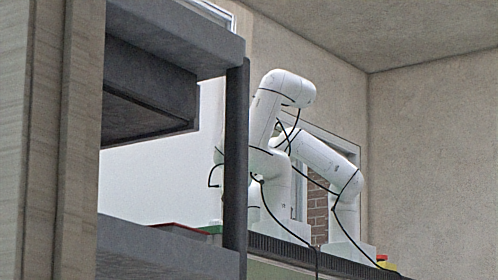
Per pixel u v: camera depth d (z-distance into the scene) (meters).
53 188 1.382
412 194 6.191
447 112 6.142
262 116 2.973
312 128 5.978
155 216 3.702
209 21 1.909
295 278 3.317
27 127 1.363
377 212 6.308
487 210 5.906
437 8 5.556
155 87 1.924
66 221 1.373
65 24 1.425
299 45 5.943
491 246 5.861
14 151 1.358
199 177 3.903
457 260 5.964
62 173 1.385
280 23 5.796
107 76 1.829
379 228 6.284
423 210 6.134
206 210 3.915
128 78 1.870
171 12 1.829
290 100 3.017
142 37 1.857
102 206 3.512
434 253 6.052
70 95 1.401
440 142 6.138
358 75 6.409
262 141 2.973
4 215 1.351
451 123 6.116
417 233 6.134
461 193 6.012
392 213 6.249
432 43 6.003
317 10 5.620
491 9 5.552
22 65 1.374
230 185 1.941
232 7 4.890
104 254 1.686
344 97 6.262
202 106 3.956
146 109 1.963
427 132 6.197
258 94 2.997
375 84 6.454
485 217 5.907
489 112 5.991
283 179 3.043
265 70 5.667
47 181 1.375
